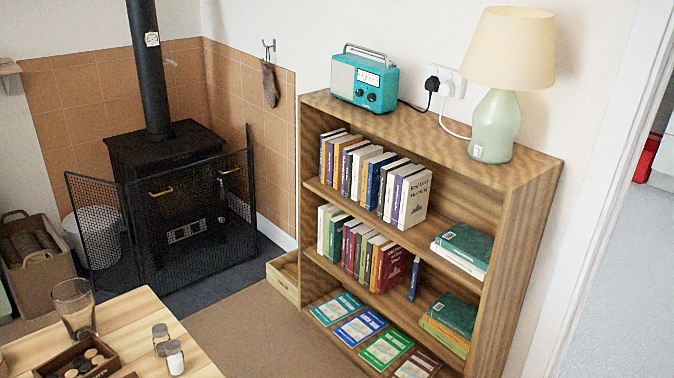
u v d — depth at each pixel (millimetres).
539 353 1734
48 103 2437
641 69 1228
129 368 1217
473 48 1292
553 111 1445
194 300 2487
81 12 2385
